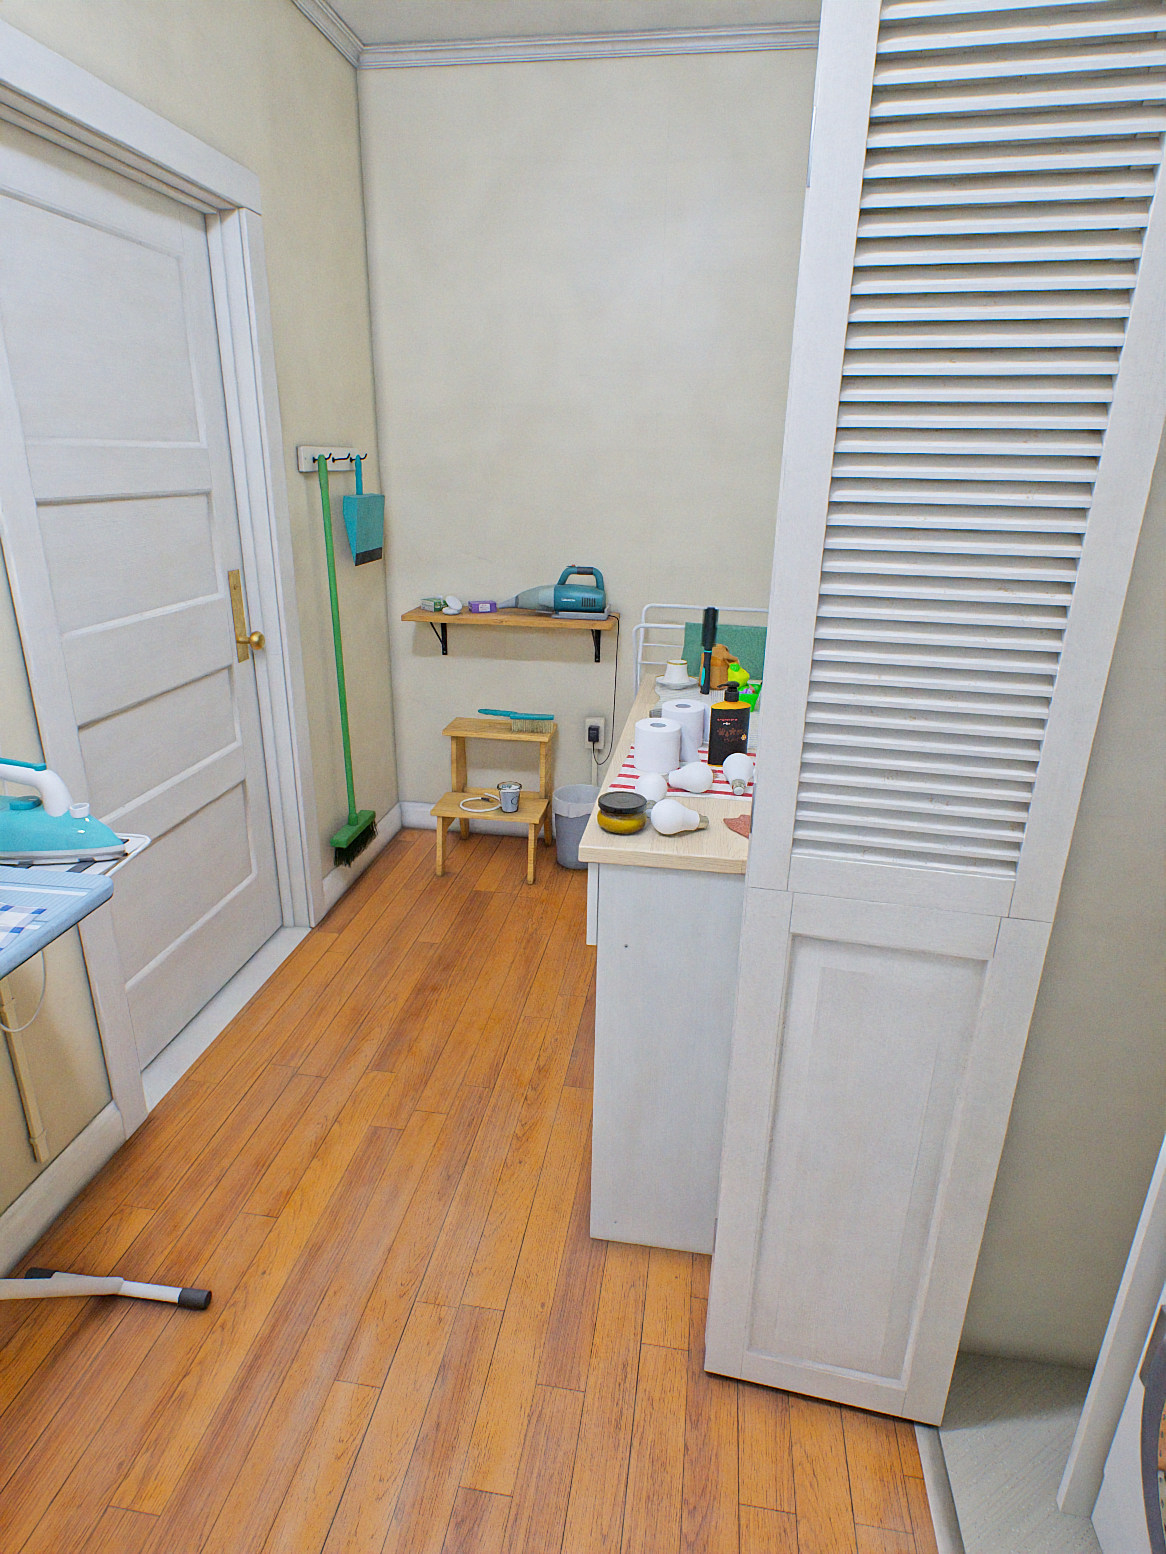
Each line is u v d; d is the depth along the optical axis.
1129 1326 1.173
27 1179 1.706
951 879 1.106
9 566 1.548
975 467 0.959
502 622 3.063
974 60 0.852
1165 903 1.218
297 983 2.568
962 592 1.000
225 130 2.118
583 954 2.743
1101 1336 1.481
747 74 2.639
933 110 0.862
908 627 1.033
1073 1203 1.402
